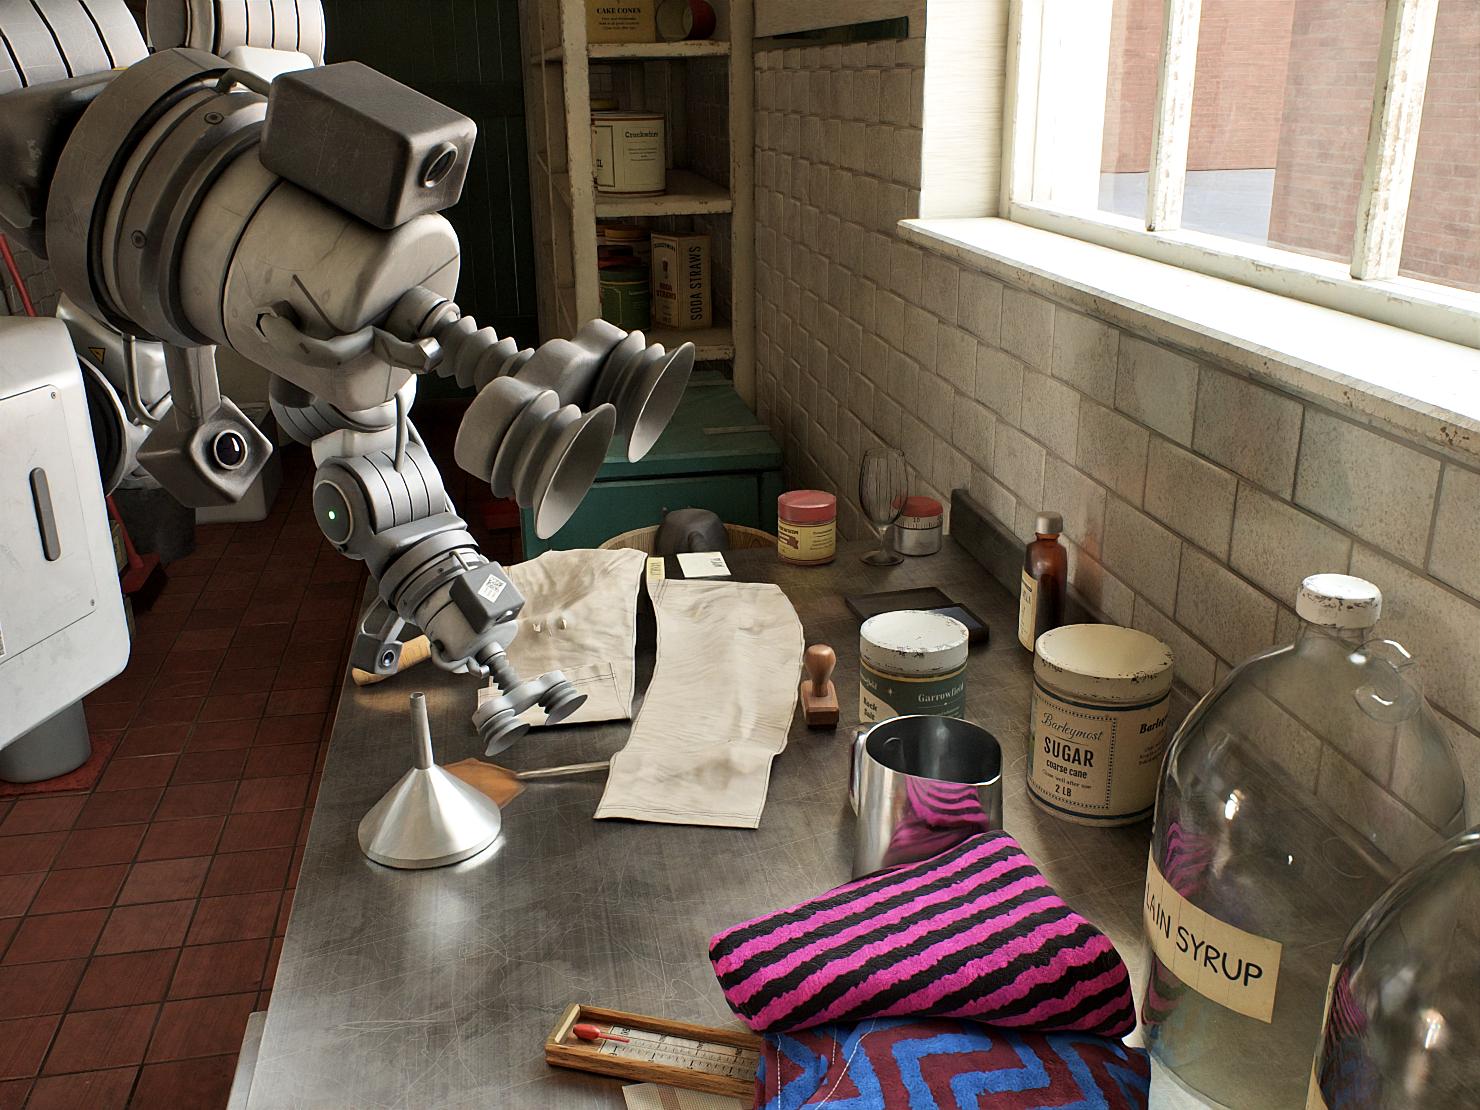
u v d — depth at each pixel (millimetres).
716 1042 823
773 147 2720
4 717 938
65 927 2499
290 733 3224
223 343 323
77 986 2337
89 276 313
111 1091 2090
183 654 3679
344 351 298
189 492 388
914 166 1825
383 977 900
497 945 932
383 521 871
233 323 310
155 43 896
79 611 1003
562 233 3888
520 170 6221
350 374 311
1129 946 919
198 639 3775
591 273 2940
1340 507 937
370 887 1001
